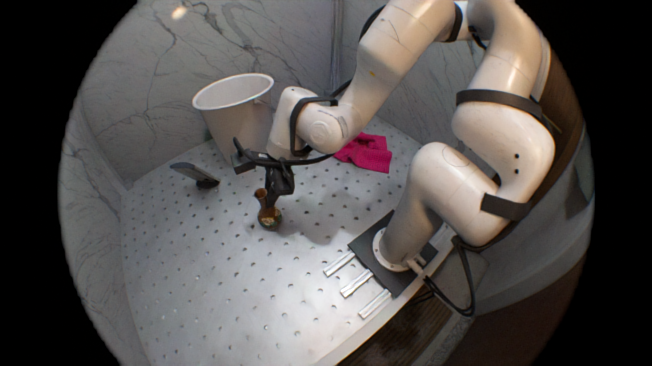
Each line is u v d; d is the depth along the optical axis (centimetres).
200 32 50.2
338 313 41.9
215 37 55.2
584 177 28.8
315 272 48.2
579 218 34.6
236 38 60.4
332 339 38.1
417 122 78.0
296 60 83.2
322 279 47.1
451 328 92.3
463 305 100.5
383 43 21.3
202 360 31.9
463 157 25.0
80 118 29.1
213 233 53.8
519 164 16.7
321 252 51.6
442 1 15.5
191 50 52.8
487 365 46.2
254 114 57.1
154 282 42.3
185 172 55.5
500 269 94.3
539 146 14.3
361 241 50.9
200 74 61.4
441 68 57.0
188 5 39.2
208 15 47.2
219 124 54.8
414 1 16.7
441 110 66.1
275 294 44.3
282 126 34.1
